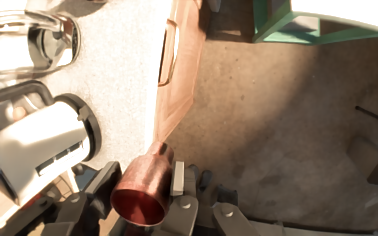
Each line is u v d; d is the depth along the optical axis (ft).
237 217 0.202
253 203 5.056
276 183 4.530
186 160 4.749
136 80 0.875
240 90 3.580
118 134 1.074
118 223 4.079
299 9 0.935
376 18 0.752
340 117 3.288
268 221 5.359
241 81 3.484
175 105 2.158
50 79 0.982
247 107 3.724
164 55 1.253
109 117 1.026
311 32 2.314
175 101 2.040
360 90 2.866
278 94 3.433
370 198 4.093
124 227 4.578
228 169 4.615
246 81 3.461
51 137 0.749
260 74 3.326
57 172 0.828
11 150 0.536
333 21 2.400
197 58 2.623
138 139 1.058
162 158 0.381
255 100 3.611
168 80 1.197
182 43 1.610
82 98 1.001
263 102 3.592
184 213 0.210
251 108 3.715
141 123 0.997
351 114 3.175
